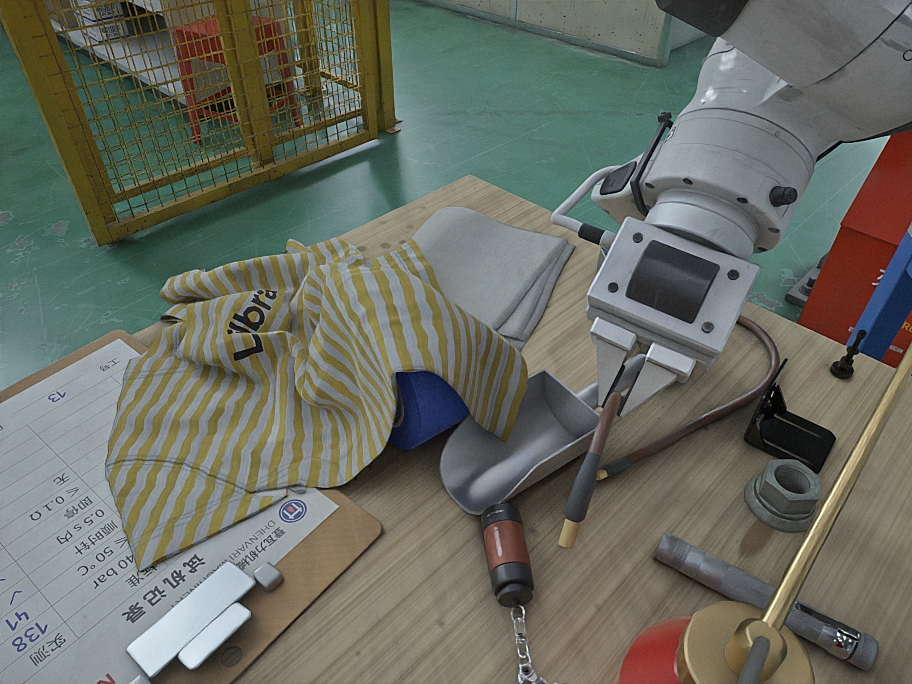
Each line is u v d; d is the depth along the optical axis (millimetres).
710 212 367
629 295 374
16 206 2353
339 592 391
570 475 457
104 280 2016
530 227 705
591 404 468
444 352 396
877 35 289
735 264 366
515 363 468
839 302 1611
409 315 406
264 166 2446
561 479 455
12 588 388
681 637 271
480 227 683
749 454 472
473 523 428
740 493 447
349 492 445
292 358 514
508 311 586
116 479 445
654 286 361
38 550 407
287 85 2714
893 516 433
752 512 435
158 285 1998
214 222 2278
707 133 370
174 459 458
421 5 4393
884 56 295
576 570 403
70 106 1927
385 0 2538
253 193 2435
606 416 351
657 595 391
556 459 426
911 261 736
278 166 2455
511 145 2759
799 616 365
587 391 472
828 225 2285
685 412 503
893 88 305
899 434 487
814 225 2285
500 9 4041
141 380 517
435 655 364
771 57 321
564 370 537
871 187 1481
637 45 3521
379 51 2633
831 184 2513
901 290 764
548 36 3882
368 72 2548
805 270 2078
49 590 388
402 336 393
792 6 291
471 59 3578
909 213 1439
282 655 363
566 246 674
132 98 3128
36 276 2030
